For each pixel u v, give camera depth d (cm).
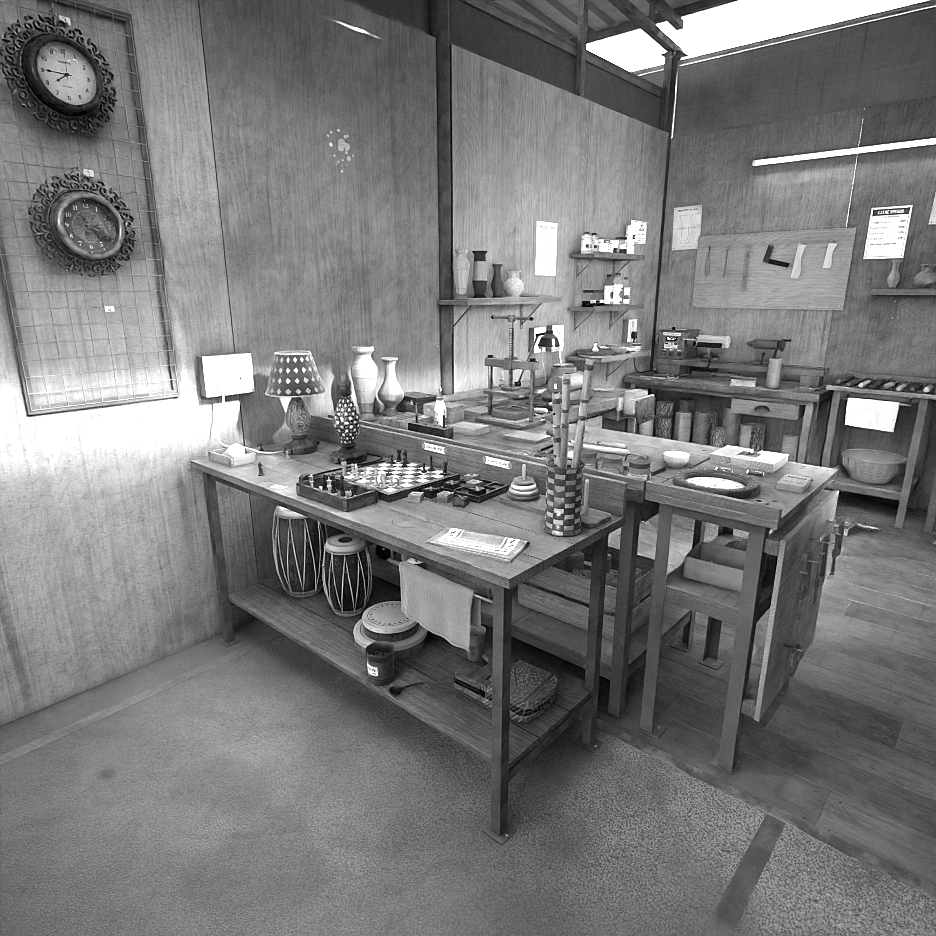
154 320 213.5
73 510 207.6
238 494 251.5
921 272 366.6
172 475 230.1
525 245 357.5
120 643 227.2
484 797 175.0
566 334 405.1
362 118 262.3
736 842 160.7
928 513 359.3
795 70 399.0
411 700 184.3
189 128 212.6
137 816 168.8
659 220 469.6
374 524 168.9
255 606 238.9
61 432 200.8
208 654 243.4
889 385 356.7
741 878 150.8
